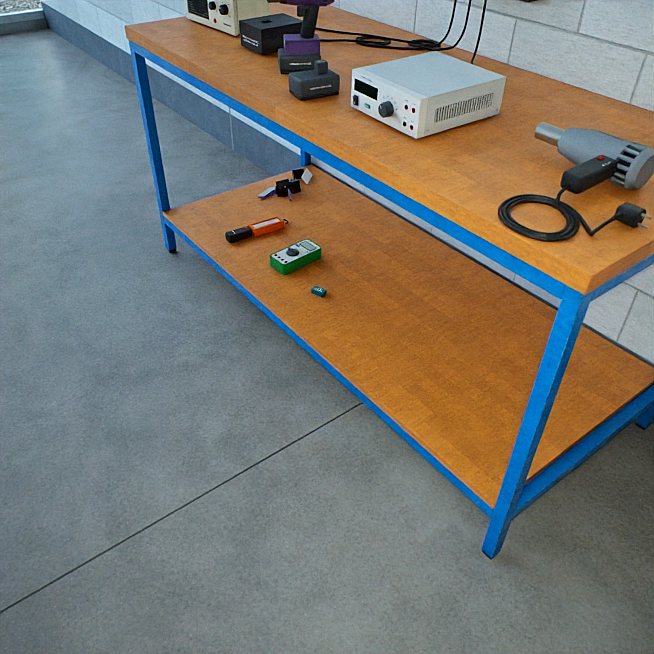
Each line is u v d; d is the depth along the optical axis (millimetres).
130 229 2763
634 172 1180
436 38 2018
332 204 2560
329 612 1460
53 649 1388
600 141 1226
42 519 1637
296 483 1736
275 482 1738
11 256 2581
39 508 1662
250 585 1507
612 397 1737
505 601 1488
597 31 1601
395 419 1669
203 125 3599
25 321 2260
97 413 1924
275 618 1447
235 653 1386
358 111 1527
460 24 1924
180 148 3426
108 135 3542
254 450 1823
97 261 2565
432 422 1654
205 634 1417
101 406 1947
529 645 1411
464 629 1435
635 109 1564
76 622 1434
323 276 2163
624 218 1108
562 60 1706
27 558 1553
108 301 2359
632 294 1811
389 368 1811
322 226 2424
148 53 2018
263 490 1717
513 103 1585
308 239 2264
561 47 1694
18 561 1546
